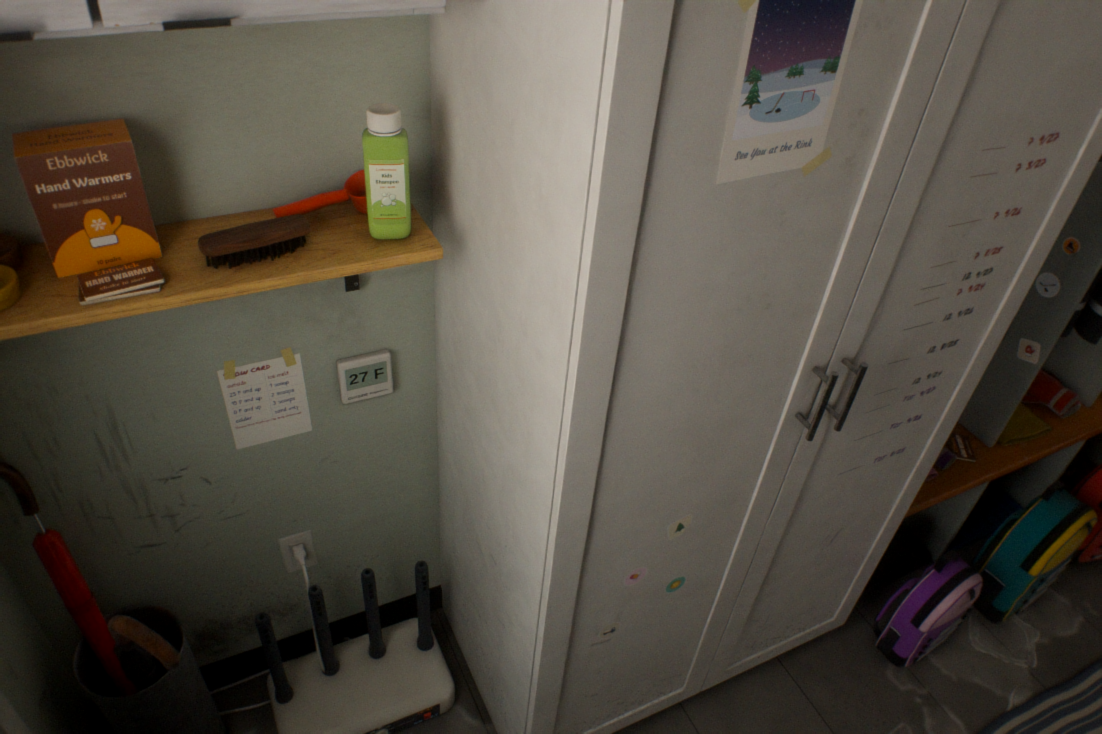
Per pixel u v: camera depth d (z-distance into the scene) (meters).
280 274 1.063
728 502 1.348
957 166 1.062
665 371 1.047
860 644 2.087
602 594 1.346
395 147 1.057
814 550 1.649
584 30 0.753
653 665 1.637
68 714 1.531
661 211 0.869
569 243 0.889
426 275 1.410
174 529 1.505
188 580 1.604
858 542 1.735
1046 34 0.979
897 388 1.374
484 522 1.490
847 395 1.225
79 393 1.244
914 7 0.852
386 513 1.752
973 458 2.013
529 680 1.461
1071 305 1.776
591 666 1.503
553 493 1.127
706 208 0.897
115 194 0.992
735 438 1.230
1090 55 1.046
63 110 0.996
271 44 1.061
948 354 1.384
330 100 1.144
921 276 1.189
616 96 0.745
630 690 1.664
